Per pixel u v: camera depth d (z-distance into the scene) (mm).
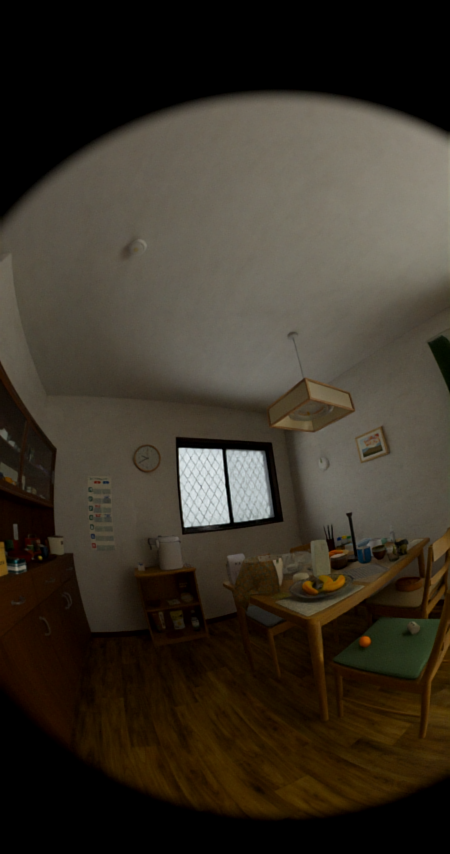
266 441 2965
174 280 999
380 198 545
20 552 572
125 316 1126
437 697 427
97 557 1499
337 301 1368
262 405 2859
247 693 815
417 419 1680
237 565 1215
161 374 1865
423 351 1579
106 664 833
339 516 2356
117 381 1758
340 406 1389
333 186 519
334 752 307
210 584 2042
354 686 758
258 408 2923
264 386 2430
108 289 867
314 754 314
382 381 1953
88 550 1466
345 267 1069
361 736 369
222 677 977
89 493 1624
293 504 2923
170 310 1218
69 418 1632
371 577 917
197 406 2542
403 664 481
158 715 503
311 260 1020
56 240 354
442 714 302
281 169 428
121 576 1576
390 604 1020
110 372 1607
